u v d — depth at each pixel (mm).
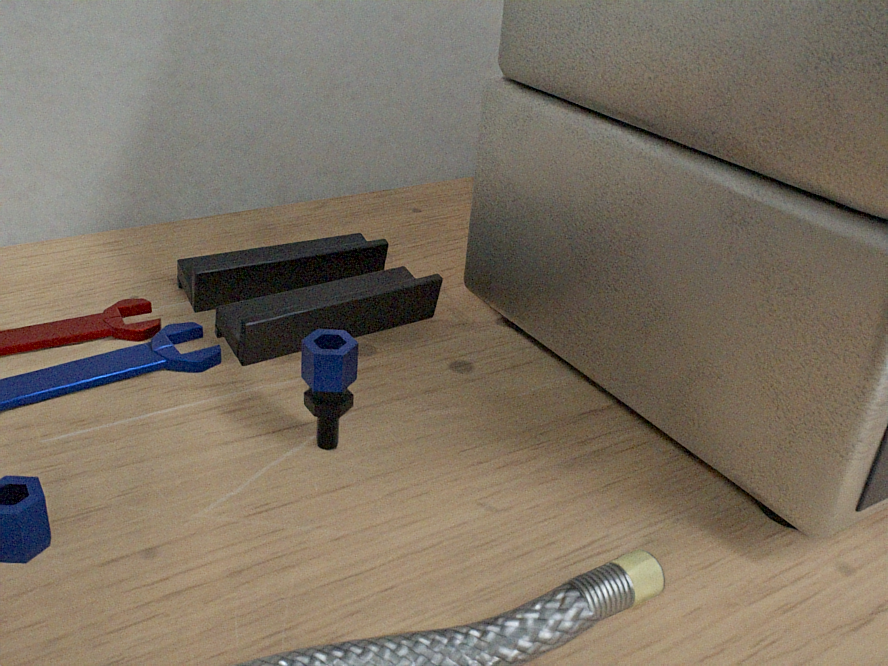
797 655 251
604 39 309
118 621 250
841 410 255
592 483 316
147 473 308
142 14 465
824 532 272
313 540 283
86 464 311
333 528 288
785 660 249
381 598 262
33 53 447
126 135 489
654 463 328
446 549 282
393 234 510
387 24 540
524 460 326
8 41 439
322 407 311
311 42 520
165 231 497
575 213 339
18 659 236
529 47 344
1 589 258
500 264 389
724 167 278
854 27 230
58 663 236
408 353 391
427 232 516
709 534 295
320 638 248
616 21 302
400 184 597
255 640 246
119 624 249
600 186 325
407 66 560
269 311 389
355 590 265
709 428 301
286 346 379
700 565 281
